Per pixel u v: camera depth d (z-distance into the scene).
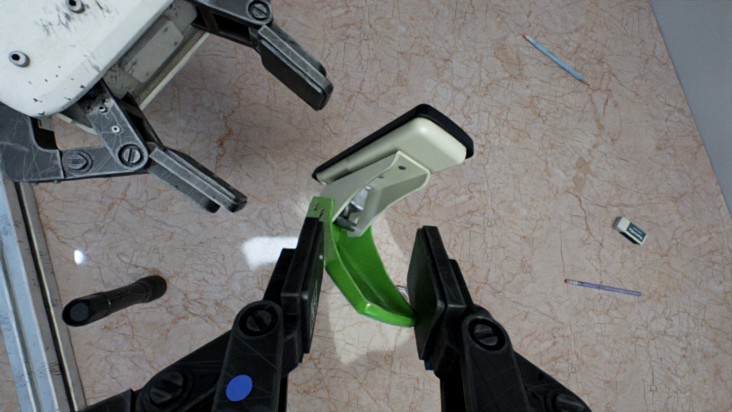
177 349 0.422
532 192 0.511
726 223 0.553
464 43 0.523
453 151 0.114
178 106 0.454
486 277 0.487
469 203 0.496
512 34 0.536
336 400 0.441
